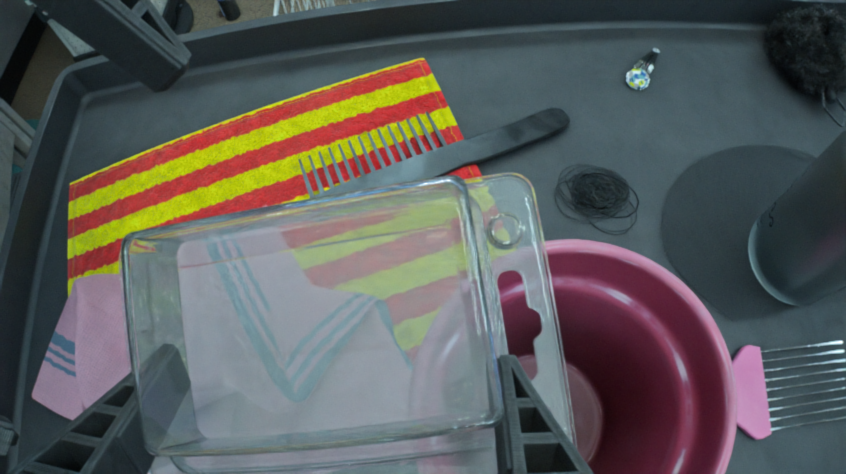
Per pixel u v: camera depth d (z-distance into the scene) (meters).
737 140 0.377
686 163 0.370
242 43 0.427
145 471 0.102
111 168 0.401
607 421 0.277
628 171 0.370
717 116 0.388
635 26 0.438
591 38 0.433
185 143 0.405
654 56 0.414
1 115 0.515
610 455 0.257
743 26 0.435
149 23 0.098
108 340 0.296
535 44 0.432
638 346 0.240
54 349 0.333
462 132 0.394
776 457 0.269
